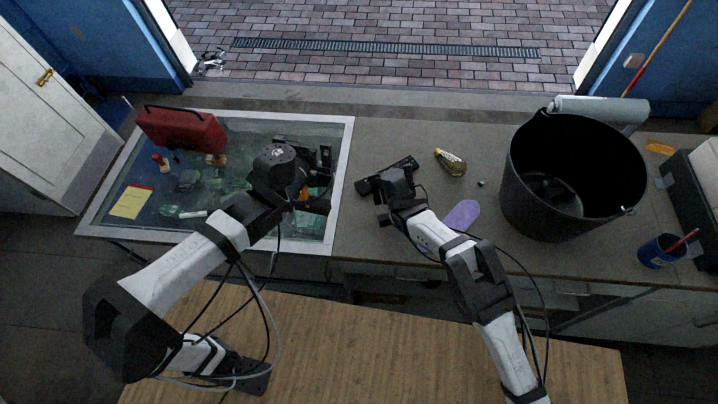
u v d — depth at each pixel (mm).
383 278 1481
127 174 1223
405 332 847
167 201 1444
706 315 1170
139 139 1251
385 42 2942
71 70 2614
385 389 786
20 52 1768
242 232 544
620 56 2074
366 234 1025
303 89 2684
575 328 1502
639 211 1035
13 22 2261
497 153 1161
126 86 2701
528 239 1001
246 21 3164
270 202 597
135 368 464
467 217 1035
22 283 1956
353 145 1198
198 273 515
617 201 901
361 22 3103
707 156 942
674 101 2312
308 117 1272
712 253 897
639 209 1039
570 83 2629
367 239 1017
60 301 1896
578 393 770
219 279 1628
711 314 1156
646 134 1182
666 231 1000
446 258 630
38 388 1682
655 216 1026
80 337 1797
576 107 1030
